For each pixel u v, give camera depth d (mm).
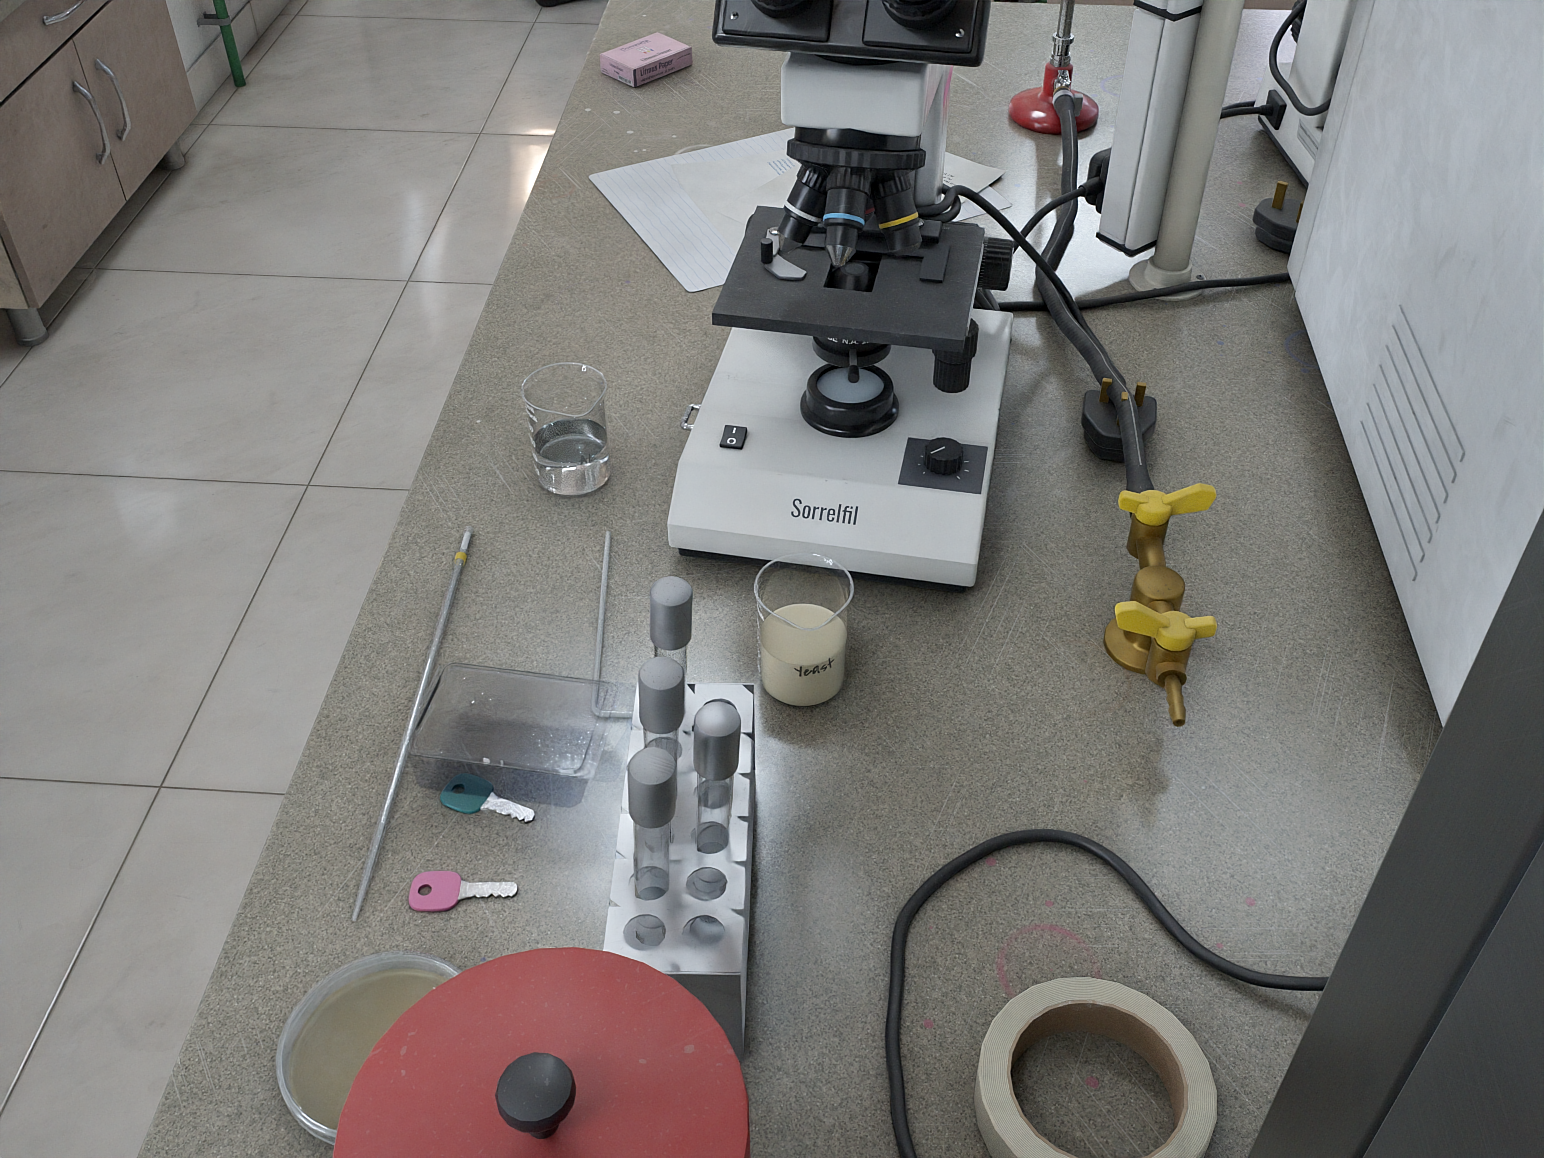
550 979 492
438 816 756
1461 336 765
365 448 2363
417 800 764
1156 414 969
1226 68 1013
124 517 2238
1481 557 727
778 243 864
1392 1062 413
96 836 1796
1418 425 816
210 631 2057
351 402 2455
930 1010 674
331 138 3163
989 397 931
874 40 695
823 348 875
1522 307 695
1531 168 693
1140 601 812
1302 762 782
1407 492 830
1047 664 836
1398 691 820
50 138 2506
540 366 1054
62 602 2100
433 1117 456
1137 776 776
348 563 2161
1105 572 893
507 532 920
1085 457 976
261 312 2658
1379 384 884
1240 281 1124
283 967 691
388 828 751
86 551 2181
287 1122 635
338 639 2045
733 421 912
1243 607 870
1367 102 932
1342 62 987
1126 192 1093
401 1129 453
